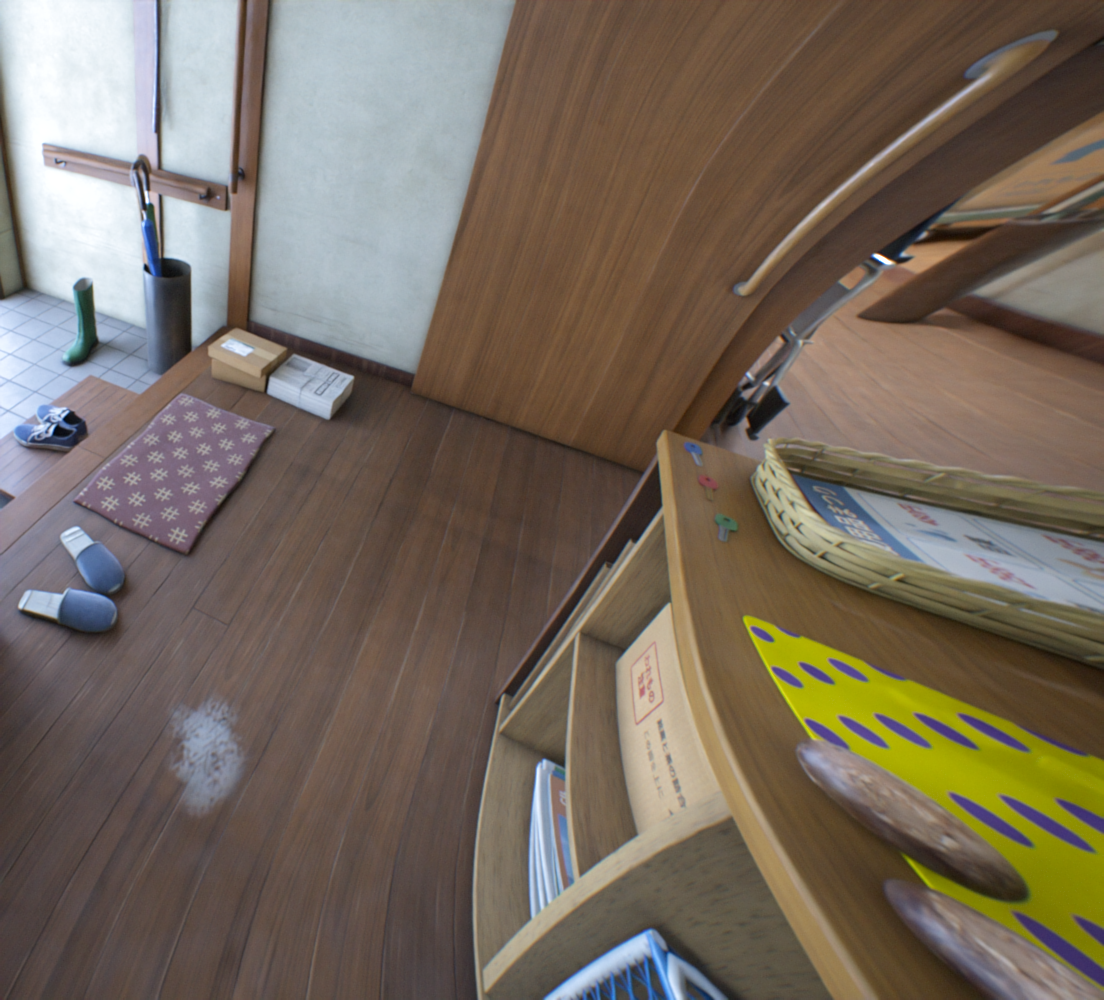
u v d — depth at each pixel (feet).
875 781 1.680
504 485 6.973
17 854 3.709
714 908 2.083
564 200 6.171
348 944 3.532
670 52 5.183
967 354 10.607
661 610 3.134
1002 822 1.812
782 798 1.695
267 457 6.989
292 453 7.087
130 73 7.881
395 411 7.967
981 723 1.998
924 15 4.879
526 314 7.012
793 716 1.868
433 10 5.942
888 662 2.087
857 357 10.480
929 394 9.527
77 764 4.130
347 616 5.366
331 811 4.037
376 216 7.428
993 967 1.527
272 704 4.654
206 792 4.071
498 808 3.952
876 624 2.196
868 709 1.939
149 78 7.743
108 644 4.933
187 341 9.035
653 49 5.210
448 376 7.914
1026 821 1.832
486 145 6.240
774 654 2.012
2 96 9.048
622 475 7.308
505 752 4.262
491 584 5.791
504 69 5.770
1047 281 11.503
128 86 8.001
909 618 2.245
